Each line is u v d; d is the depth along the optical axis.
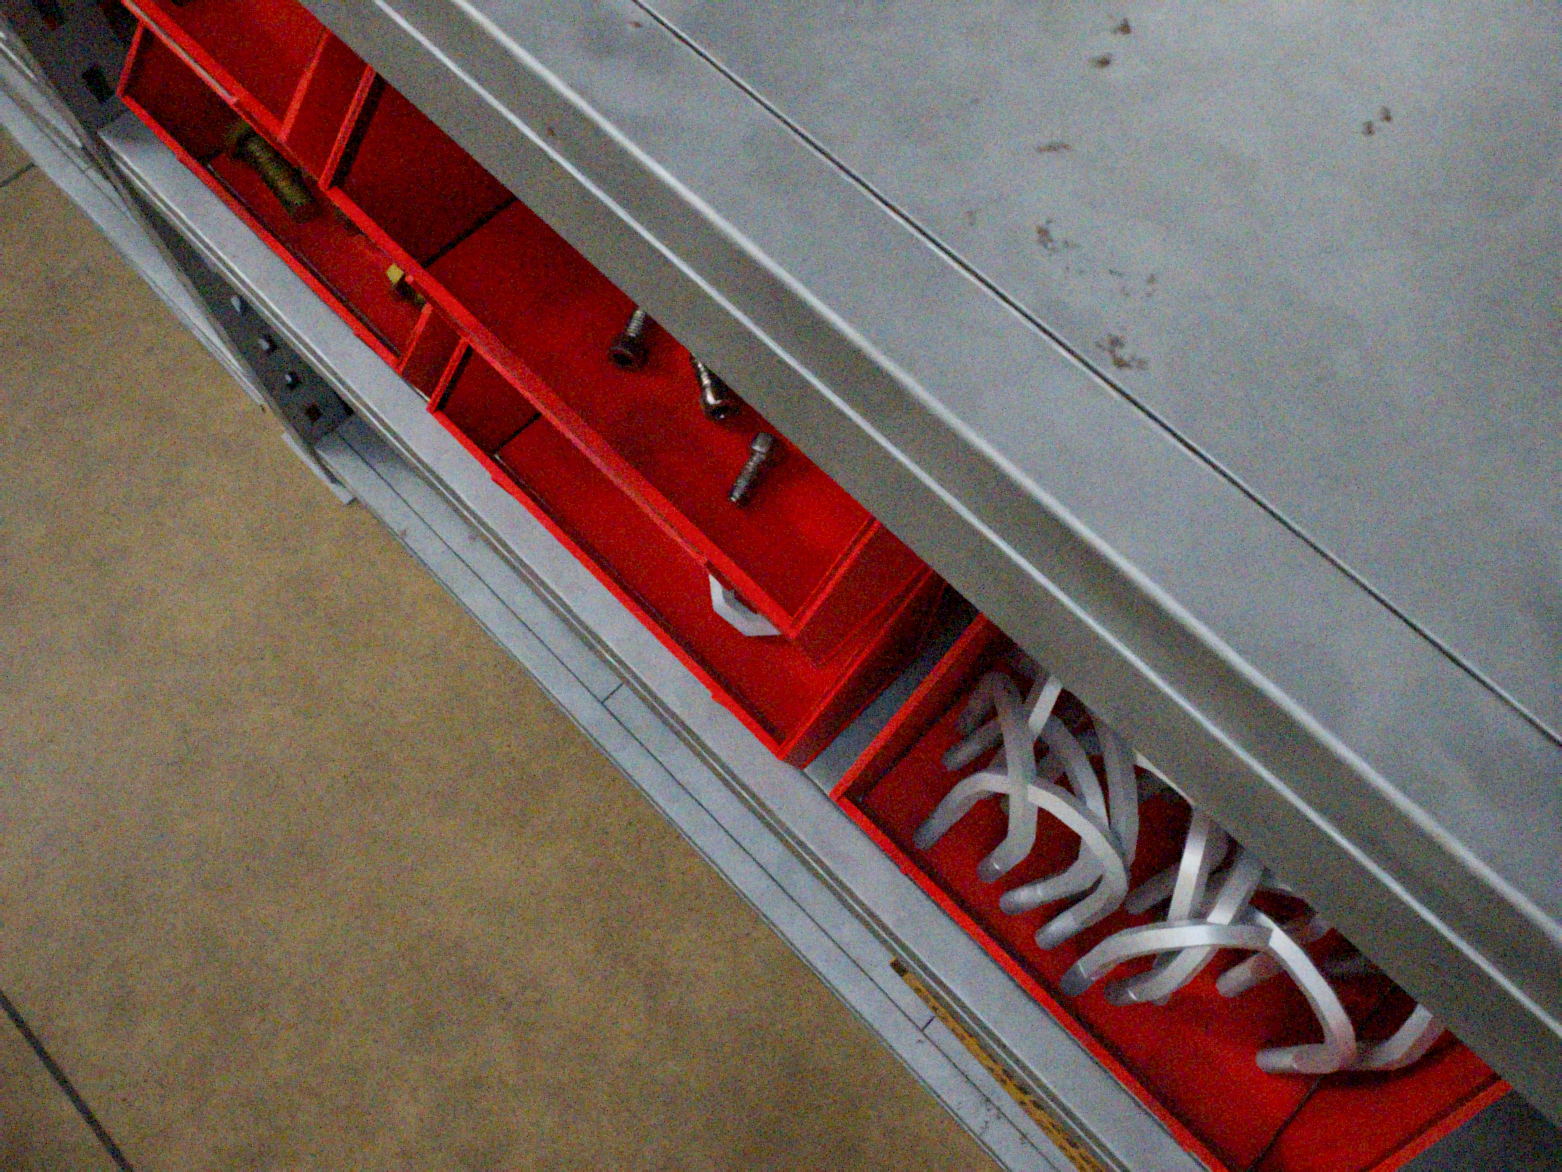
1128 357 0.184
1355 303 0.188
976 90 0.203
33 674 1.006
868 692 0.530
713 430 0.435
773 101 0.201
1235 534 0.174
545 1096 0.894
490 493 0.594
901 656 0.528
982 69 0.204
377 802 0.970
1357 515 0.175
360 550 1.047
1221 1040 0.498
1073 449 0.179
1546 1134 0.495
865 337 0.185
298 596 1.032
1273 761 0.177
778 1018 0.914
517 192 0.248
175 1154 0.879
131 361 1.112
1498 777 0.162
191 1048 0.904
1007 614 0.211
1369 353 0.185
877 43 0.206
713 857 0.887
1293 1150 0.464
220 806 0.968
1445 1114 0.389
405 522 0.980
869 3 0.209
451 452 0.601
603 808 0.970
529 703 1.000
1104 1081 0.501
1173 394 0.182
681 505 0.424
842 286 0.188
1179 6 0.209
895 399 0.187
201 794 0.971
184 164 0.598
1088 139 0.199
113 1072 0.898
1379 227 0.193
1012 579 0.197
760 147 0.198
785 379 0.210
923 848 0.519
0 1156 0.877
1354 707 0.165
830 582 0.335
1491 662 0.168
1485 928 0.165
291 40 0.497
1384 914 0.181
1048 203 0.194
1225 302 0.188
